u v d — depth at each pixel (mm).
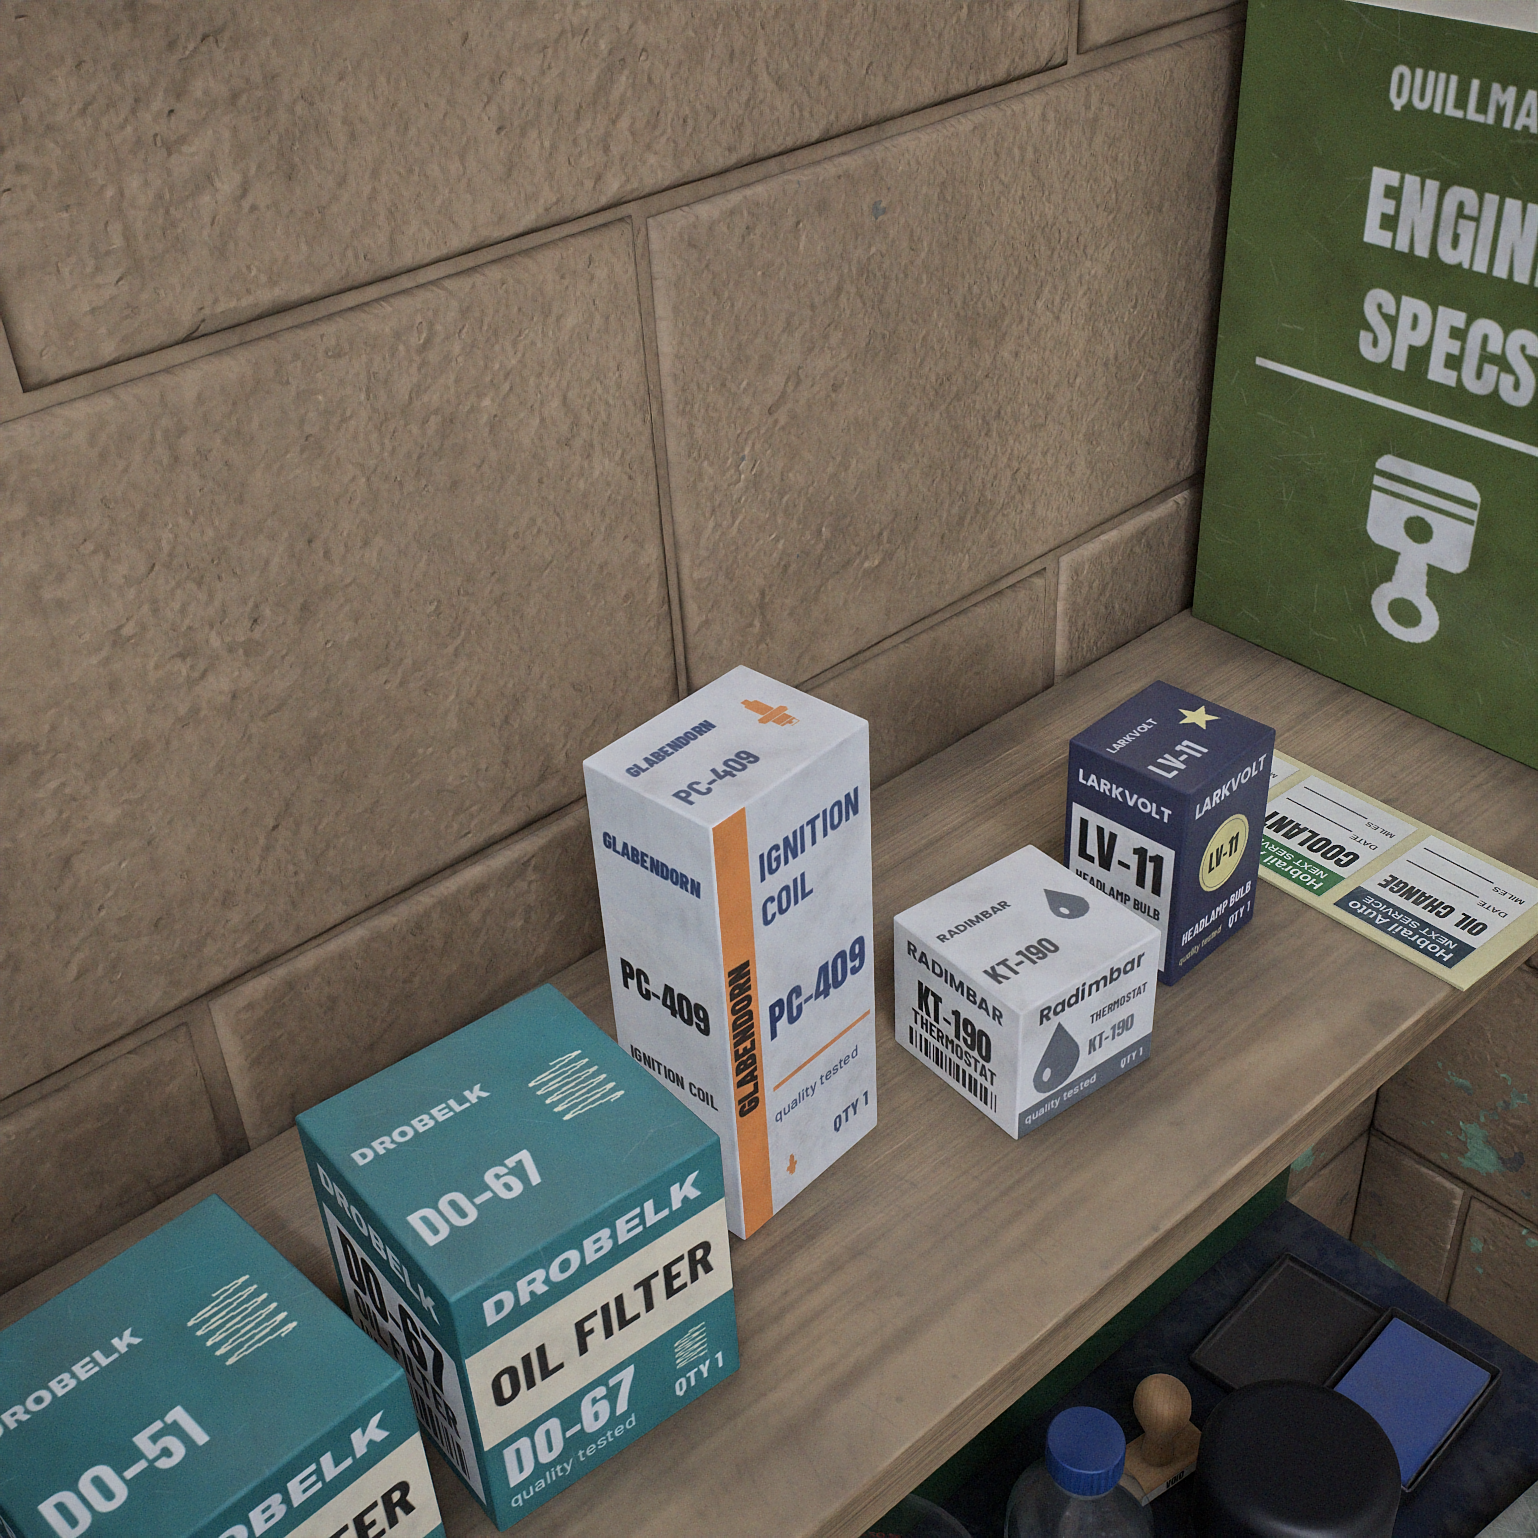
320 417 537
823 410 673
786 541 688
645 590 650
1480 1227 1301
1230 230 773
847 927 562
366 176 516
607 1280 486
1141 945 606
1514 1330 1317
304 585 556
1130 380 790
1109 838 658
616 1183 479
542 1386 488
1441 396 729
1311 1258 1195
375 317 536
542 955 690
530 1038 525
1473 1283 1329
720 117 590
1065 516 798
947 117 660
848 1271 572
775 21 589
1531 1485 1056
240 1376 436
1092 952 602
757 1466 518
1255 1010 658
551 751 651
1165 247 769
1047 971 596
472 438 575
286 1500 422
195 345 505
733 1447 523
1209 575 859
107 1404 431
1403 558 773
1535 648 742
